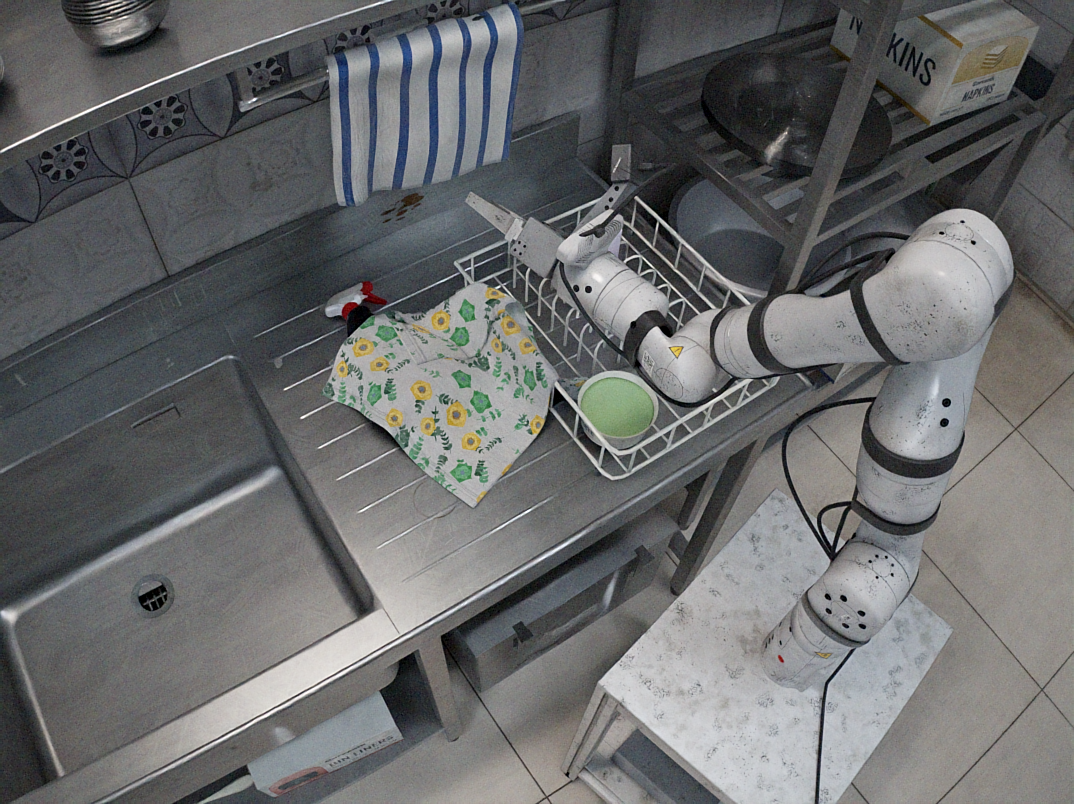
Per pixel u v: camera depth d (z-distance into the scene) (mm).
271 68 1073
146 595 1390
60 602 1352
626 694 1070
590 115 1537
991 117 1514
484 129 1000
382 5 782
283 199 1260
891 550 844
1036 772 1714
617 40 1387
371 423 1196
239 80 764
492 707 1823
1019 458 2259
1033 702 1823
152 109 1005
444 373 1181
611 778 1599
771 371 737
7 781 1001
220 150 1122
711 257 1807
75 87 695
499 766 1744
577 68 1422
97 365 1224
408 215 1414
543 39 1325
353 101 861
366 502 1121
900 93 1496
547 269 895
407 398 1145
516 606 1587
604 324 885
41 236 1029
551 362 1272
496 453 1170
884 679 1084
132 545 1423
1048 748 1748
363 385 1182
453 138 969
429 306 1328
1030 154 1634
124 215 1097
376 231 1397
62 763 1182
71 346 1164
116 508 1343
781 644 1017
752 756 1022
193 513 1469
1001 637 1931
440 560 1075
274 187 1232
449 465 1154
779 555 1196
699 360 813
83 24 679
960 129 1474
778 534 1216
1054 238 2532
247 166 1172
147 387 1217
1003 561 2061
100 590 1373
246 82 771
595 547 1666
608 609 1883
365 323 1242
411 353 1199
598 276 872
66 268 1094
